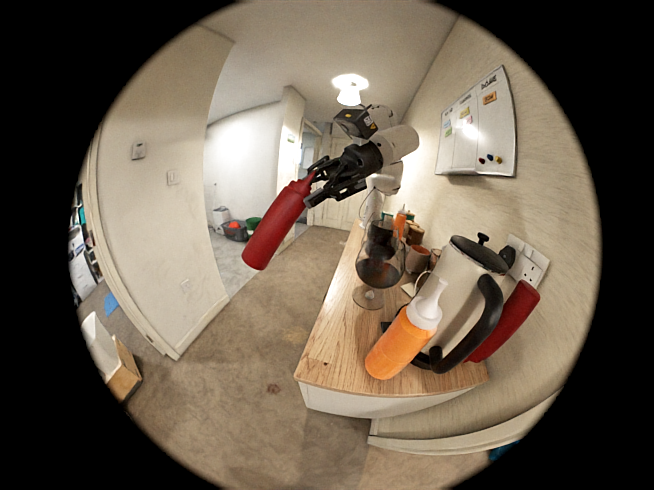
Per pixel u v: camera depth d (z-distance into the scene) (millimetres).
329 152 2756
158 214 462
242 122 1725
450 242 194
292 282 1685
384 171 687
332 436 416
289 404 586
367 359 199
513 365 90
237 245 2226
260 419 435
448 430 116
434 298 126
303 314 1310
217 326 956
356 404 241
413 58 418
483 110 201
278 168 1643
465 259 156
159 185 415
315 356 218
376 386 173
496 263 126
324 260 2206
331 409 386
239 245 2236
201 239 859
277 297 1440
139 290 342
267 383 685
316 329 271
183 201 630
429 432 163
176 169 496
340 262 506
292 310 1329
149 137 209
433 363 148
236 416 392
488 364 161
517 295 107
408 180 1328
